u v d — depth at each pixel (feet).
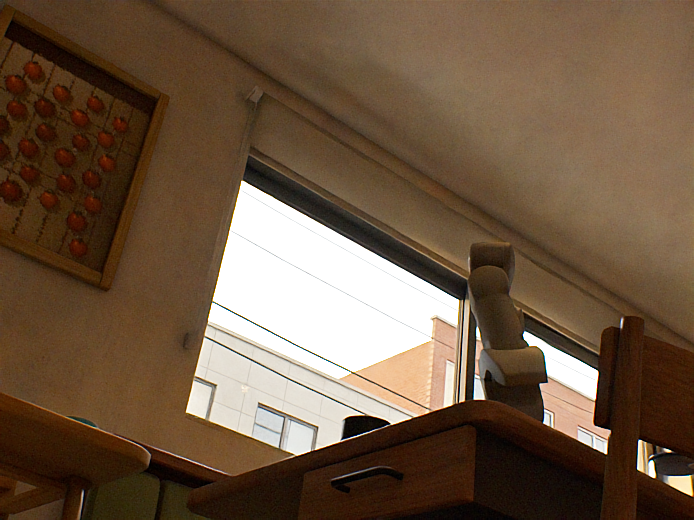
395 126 9.154
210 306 7.272
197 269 7.330
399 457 3.301
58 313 6.402
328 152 8.598
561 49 7.943
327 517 3.508
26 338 6.179
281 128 8.294
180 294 7.130
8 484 5.348
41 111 6.926
